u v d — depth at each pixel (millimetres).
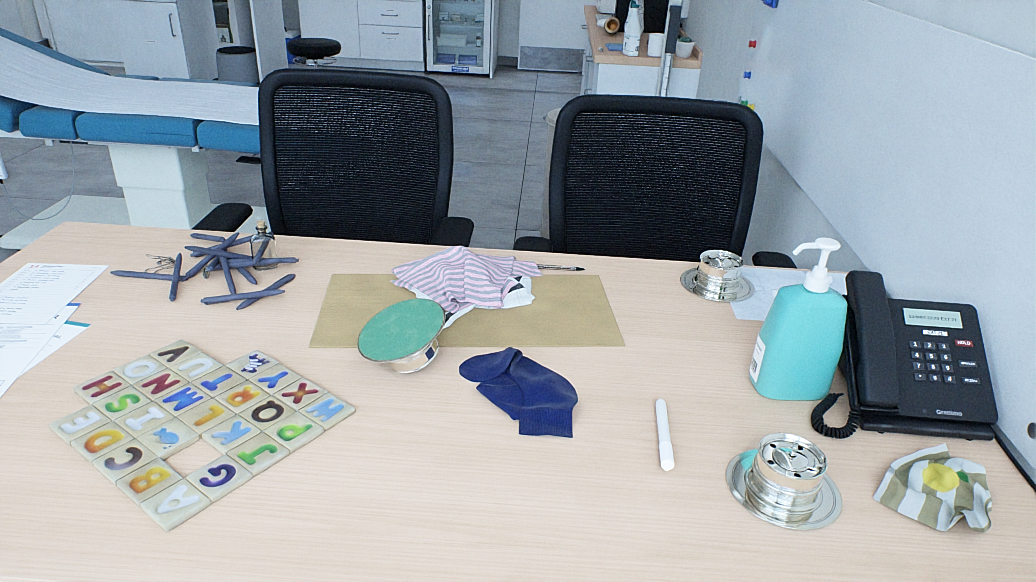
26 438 912
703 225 1804
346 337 1144
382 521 818
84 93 2760
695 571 776
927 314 1060
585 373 1091
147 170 2860
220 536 789
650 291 1330
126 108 2618
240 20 6110
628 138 1762
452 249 1357
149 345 1105
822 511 857
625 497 867
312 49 4513
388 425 965
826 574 780
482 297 1239
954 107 1194
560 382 1055
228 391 1000
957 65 1193
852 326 1054
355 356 1104
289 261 1324
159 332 1138
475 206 3603
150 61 4579
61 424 924
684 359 1136
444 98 1797
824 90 1763
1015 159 1030
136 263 1338
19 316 1156
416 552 782
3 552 758
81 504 820
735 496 873
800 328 995
